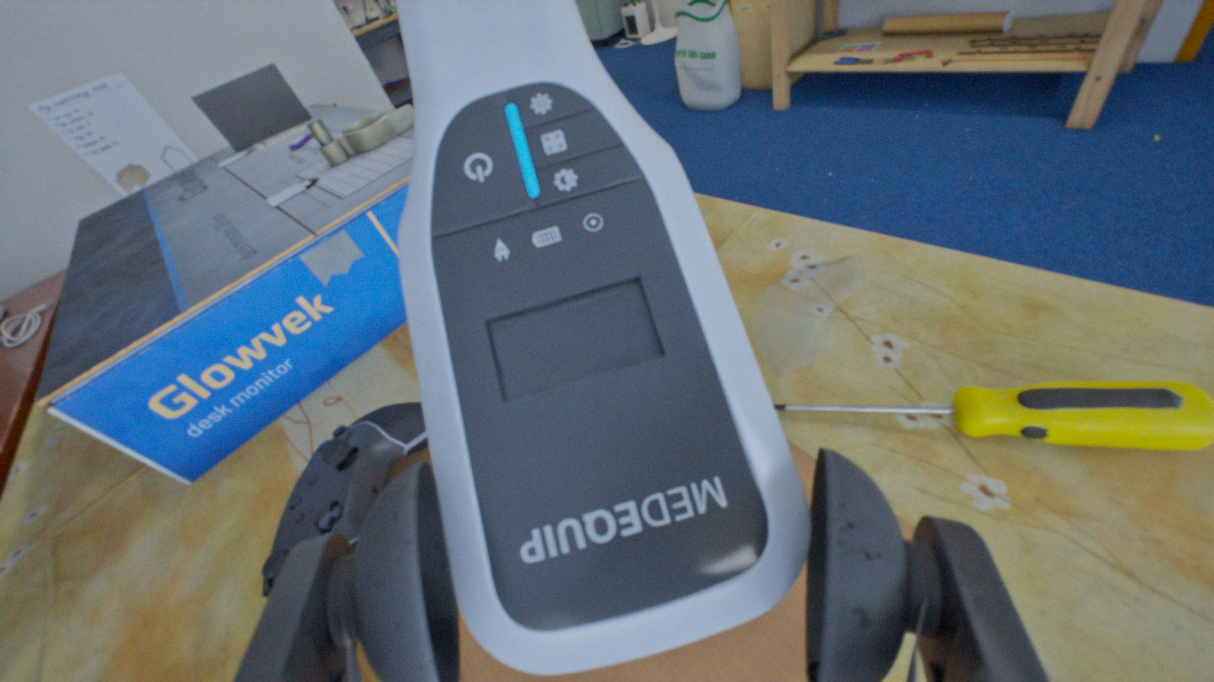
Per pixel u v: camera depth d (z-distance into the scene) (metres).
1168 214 1.237
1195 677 0.185
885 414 0.298
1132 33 1.373
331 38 1.462
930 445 0.277
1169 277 1.110
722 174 2.045
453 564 0.080
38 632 0.366
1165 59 1.711
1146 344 0.282
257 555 0.360
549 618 0.074
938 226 1.446
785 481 0.078
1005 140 1.654
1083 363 0.285
